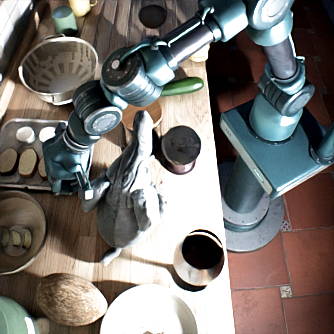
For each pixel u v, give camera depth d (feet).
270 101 3.192
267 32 2.123
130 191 2.086
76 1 4.128
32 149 2.878
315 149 3.372
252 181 4.234
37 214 2.447
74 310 1.868
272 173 3.235
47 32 4.077
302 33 8.793
